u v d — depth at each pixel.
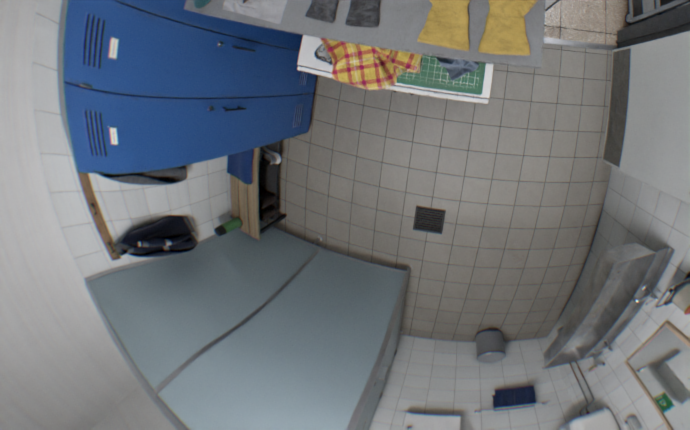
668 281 0.540
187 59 0.731
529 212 1.565
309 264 1.194
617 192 1.421
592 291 0.765
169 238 0.547
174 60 0.666
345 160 1.723
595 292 0.735
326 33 0.616
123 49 0.429
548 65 1.823
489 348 0.961
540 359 0.777
